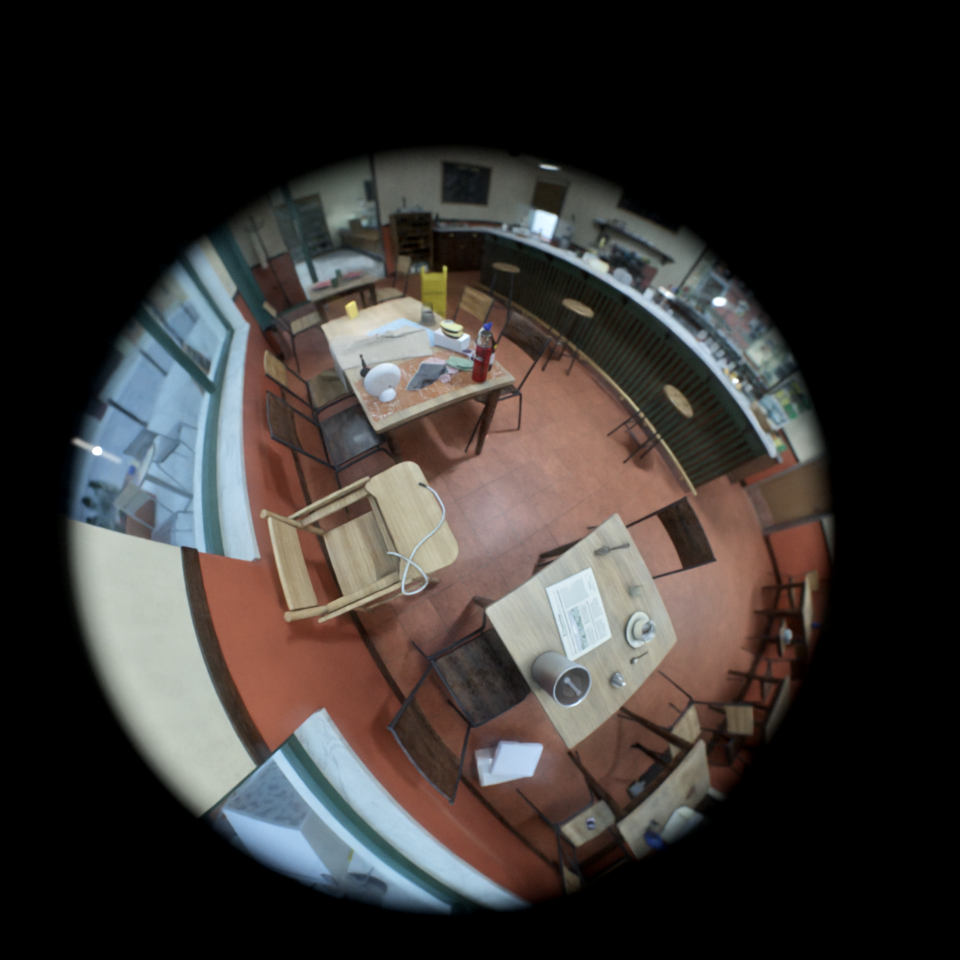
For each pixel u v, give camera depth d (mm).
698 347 837
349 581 853
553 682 473
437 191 1361
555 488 1617
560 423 1799
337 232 3461
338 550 883
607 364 1799
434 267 2727
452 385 896
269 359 892
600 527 752
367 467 1596
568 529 1536
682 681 1208
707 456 1294
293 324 1548
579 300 1534
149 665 159
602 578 702
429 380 878
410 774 672
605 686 598
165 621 237
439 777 462
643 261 1217
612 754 1058
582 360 2052
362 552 887
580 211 1306
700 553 714
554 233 1954
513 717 1182
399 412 844
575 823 578
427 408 855
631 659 623
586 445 1753
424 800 586
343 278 1335
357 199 2581
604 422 1857
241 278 1160
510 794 988
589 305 1491
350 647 1017
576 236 1757
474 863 381
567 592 680
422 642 1305
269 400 767
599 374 1975
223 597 442
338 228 3266
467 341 939
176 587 299
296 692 512
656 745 1042
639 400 1722
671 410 1442
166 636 225
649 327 1152
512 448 1690
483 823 710
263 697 389
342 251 3886
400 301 1154
